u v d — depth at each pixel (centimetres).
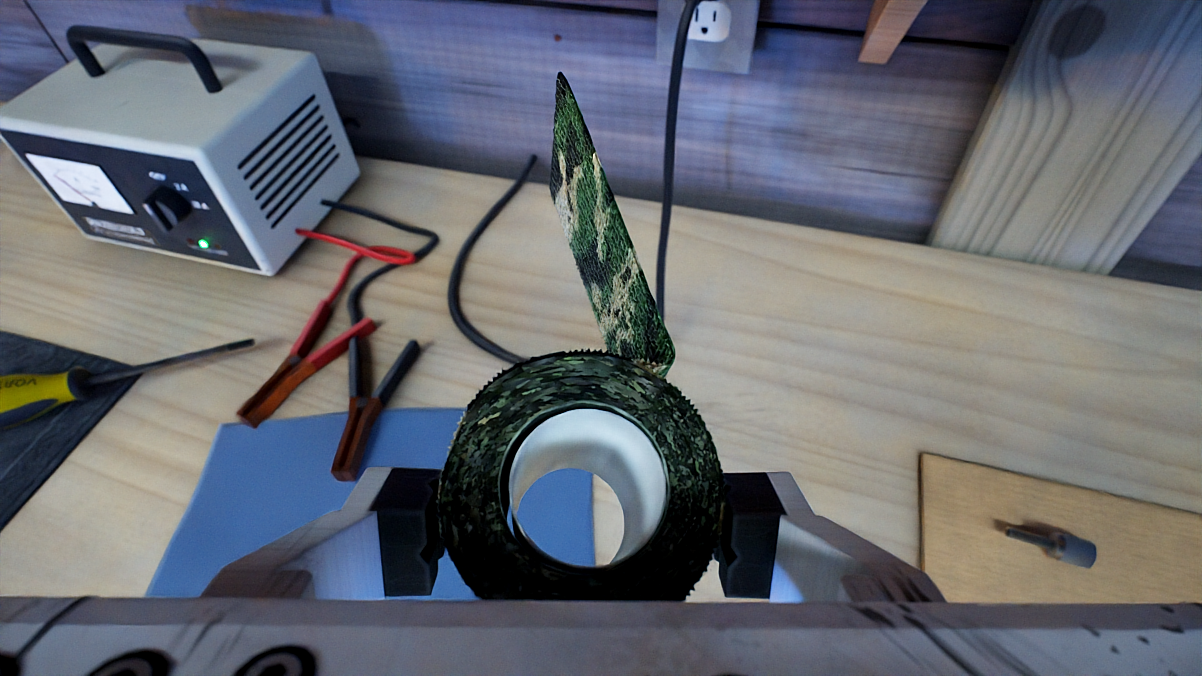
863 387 46.4
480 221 58.9
